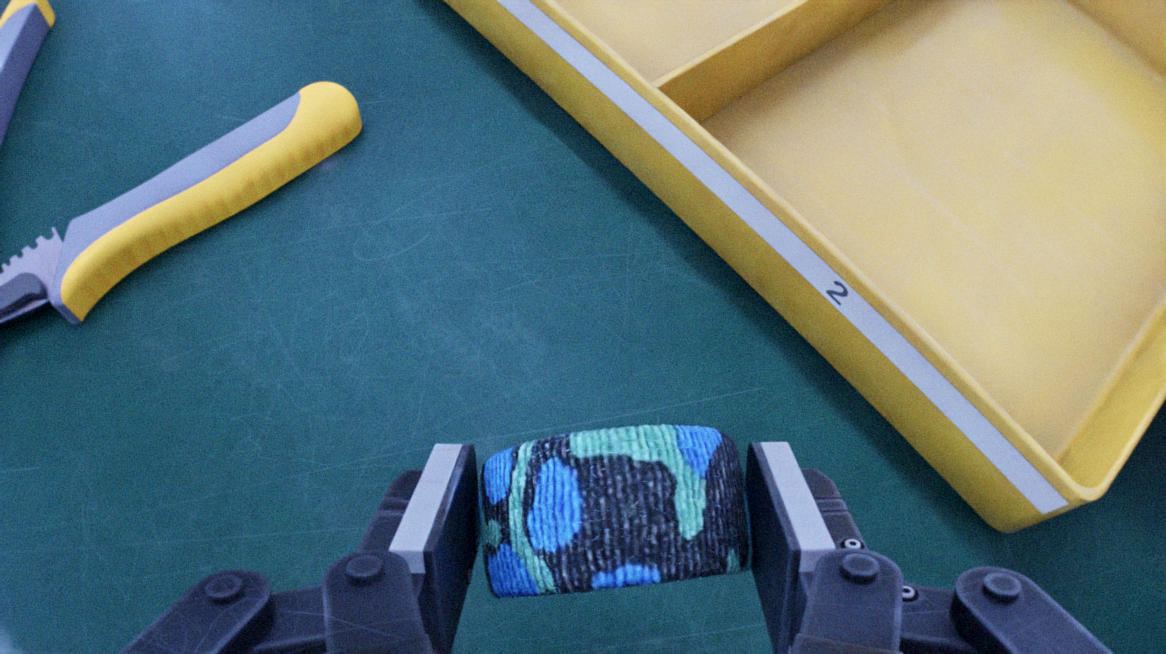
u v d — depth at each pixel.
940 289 0.254
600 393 0.231
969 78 0.305
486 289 0.244
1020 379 0.241
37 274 0.225
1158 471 0.233
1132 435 0.189
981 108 0.297
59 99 0.268
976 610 0.090
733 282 0.253
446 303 0.241
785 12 0.257
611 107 0.251
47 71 0.274
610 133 0.262
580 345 0.238
